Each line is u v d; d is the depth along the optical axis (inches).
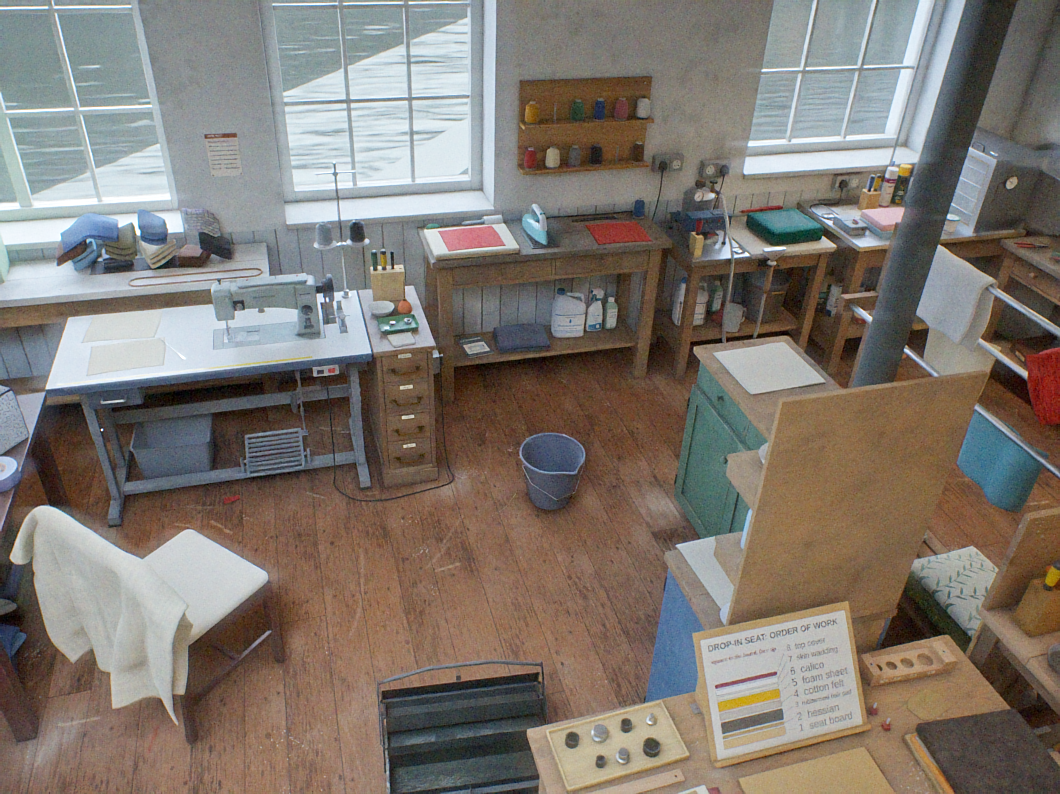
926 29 188.41
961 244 193.07
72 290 155.01
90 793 112.01
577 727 88.34
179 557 121.71
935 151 86.13
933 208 88.74
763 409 128.29
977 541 157.75
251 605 119.82
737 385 133.53
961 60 81.39
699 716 90.20
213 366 141.49
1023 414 192.91
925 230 90.10
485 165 187.43
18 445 125.69
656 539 155.27
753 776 84.21
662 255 199.77
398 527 155.55
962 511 164.59
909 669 94.74
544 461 165.15
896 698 92.92
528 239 178.07
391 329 153.46
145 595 96.98
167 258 163.00
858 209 202.39
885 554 89.92
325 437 176.99
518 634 136.18
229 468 164.83
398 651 132.61
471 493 164.01
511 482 167.12
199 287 159.59
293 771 115.54
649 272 184.41
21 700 114.52
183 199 166.66
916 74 193.67
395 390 153.16
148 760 116.15
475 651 133.13
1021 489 109.87
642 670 131.27
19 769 114.41
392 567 147.26
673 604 103.12
